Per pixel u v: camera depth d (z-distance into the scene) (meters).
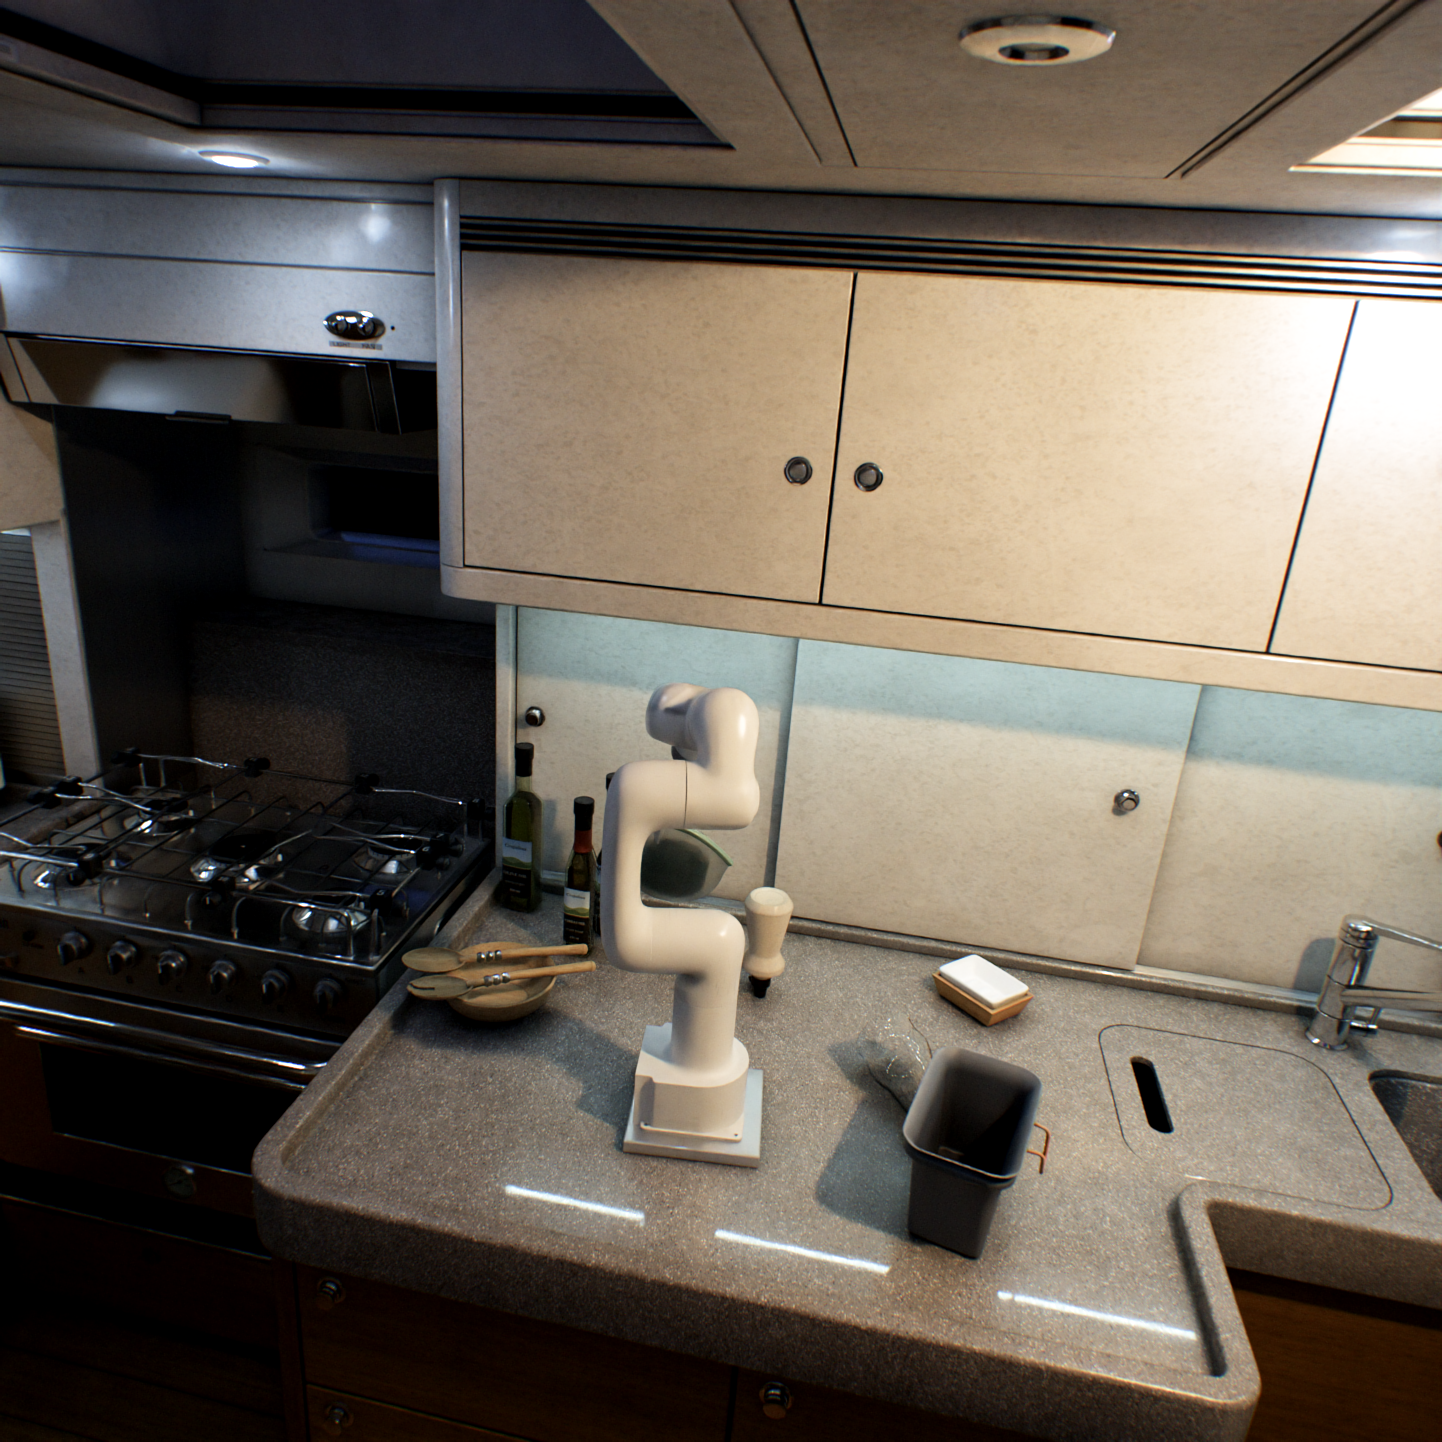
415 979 1.539
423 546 2.474
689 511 1.487
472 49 1.079
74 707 2.068
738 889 1.901
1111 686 1.632
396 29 1.088
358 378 1.620
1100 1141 1.411
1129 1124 1.447
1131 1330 1.136
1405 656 1.357
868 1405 1.140
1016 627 1.451
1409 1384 1.329
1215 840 1.697
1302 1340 1.341
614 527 1.516
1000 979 1.694
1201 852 1.708
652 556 1.519
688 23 0.640
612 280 1.409
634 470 1.484
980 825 1.746
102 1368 2.004
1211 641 1.400
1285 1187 1.353
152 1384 1.981
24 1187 2.016
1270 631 1.394
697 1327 1.135
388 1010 1.531
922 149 1.009
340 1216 1.191
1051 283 1.305
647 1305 1.139
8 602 2.033
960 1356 1.074
